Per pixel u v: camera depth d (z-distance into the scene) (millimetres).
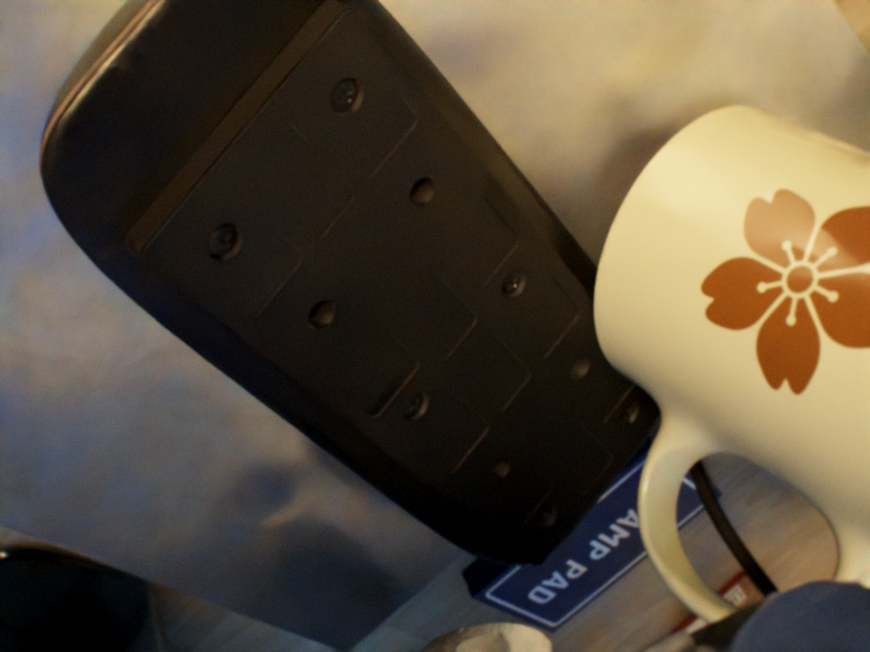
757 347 324
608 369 394
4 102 300
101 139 263
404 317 330
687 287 341
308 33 279
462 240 331
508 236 341
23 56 294
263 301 299
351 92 288
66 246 332
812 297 313
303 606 469
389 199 308
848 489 312
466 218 329
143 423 382
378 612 489
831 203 324
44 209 323
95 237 273
